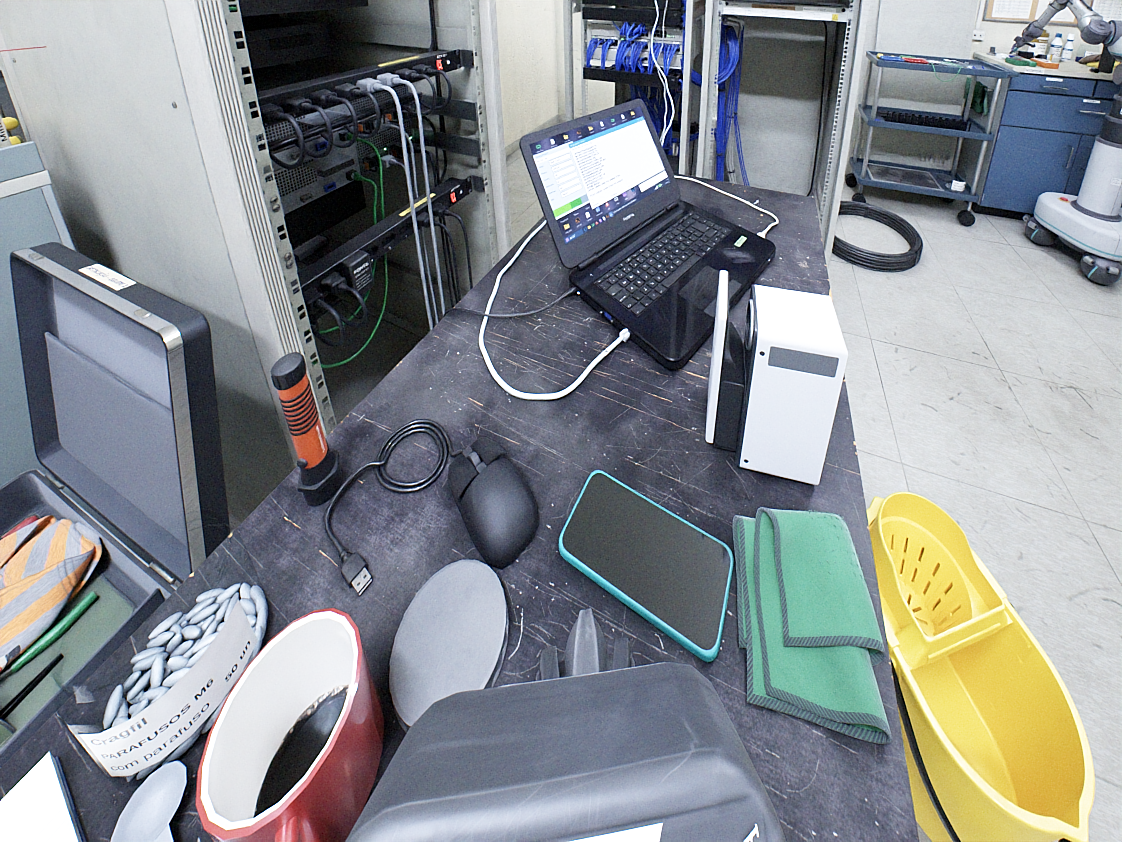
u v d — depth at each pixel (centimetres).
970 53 248.6
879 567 67.0
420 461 41.3
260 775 21.9
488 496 35.7
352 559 32.8
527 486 38.0
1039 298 165.5
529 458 42.2
